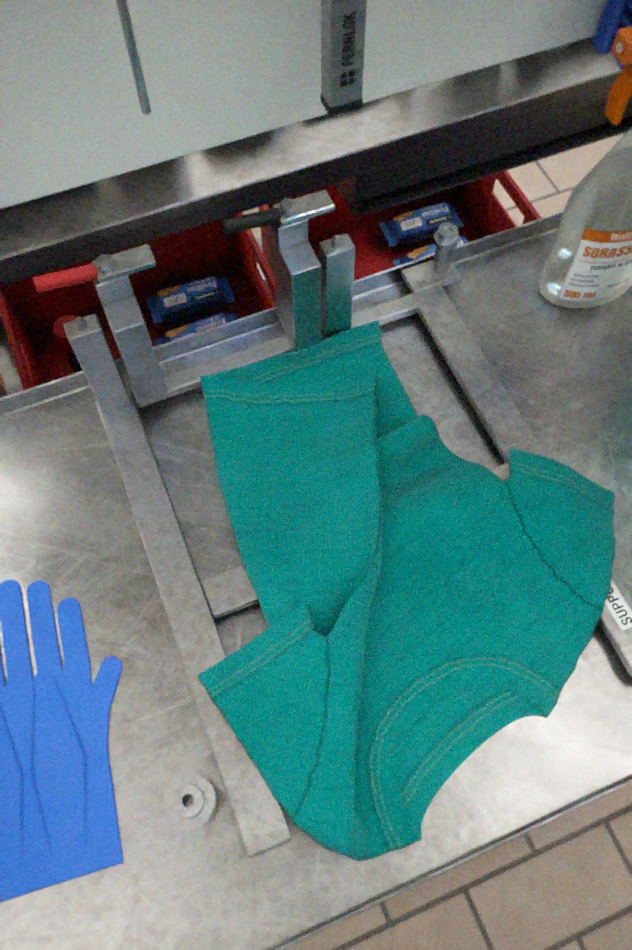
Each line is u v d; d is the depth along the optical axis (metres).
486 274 0.731
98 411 0.667
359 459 0.612
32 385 1.183
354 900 0.503
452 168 0.919
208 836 0.520
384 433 0.652
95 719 0.552
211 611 0.571
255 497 0.610
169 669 0.570
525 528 0.601
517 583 0.593
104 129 0.482
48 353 1.360
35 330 1.374
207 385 0.651
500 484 0.608
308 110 0.529
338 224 1.450
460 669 0.565
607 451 0.647
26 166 0.482
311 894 0.505
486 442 0.652
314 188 0.797
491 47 0.545
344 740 0.527
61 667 0.569
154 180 0.733
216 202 0.735
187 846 0.518
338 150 0.749
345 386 0.668
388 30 0.502
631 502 0.627
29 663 0.570
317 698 0.543
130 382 0.680
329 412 0.657
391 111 0.773
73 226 0.708
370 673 0.564
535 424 0.659
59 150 0.482
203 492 0.633
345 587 0.579
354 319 0.687
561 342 0.696
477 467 0.618
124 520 0.622
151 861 0.514
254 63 0.484
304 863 0.513
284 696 0.546
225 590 0.577
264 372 0.672
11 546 0.613
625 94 0.528
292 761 0.526
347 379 0.676
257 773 0.521
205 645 0.559
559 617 0.579
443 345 0.674
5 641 0.577
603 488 0.627
